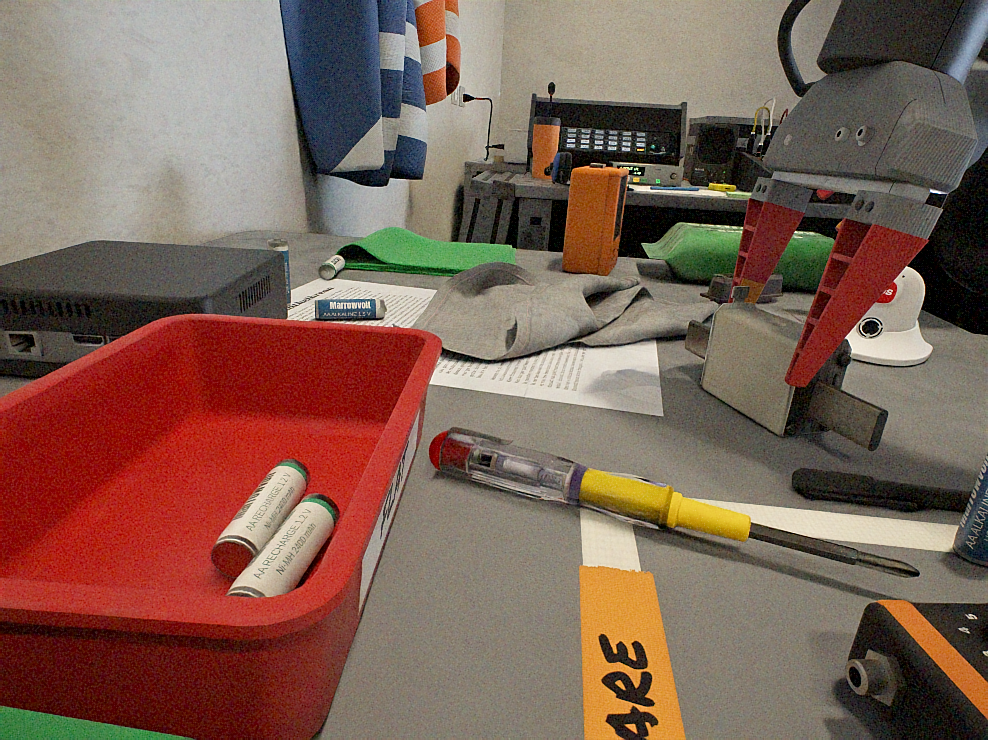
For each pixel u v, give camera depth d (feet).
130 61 1.910
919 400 1.200
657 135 7.104
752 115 12.902
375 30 3.010
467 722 0.490
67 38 1.664
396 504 0.691
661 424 1.030
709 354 1.155
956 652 0.472
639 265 2.346
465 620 0.592
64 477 0.667
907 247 0.811
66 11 1.653
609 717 0.499
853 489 0.824
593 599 0.625
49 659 0.398
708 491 0.839
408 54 3.305
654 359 1.334
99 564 0.622
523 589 0.637
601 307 1.628
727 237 2.019
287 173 3.093
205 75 2.313
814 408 0.981
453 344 1.328
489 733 0.482
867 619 0.519
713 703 0.521
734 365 1.092
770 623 0.612
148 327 0.834
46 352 1.040
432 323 1.468
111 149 1.862
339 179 3.847
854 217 0.842
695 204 5.267
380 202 4.810
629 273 2.193
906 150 0.771
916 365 1.402
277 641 0.385
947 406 1.179
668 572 0.675
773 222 1.120
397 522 0.732
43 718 0.295
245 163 2.667
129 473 0.766
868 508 0.822
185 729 0.422
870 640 0.514
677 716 0.503
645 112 7.178
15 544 0.603
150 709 0.415
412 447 0.771
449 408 1.040
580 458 0.904
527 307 1.348
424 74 4.369
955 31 0.816
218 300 1.052
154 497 0.735
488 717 0.495
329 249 2.288
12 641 0.392
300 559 0.588
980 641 0.485
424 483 0.816
